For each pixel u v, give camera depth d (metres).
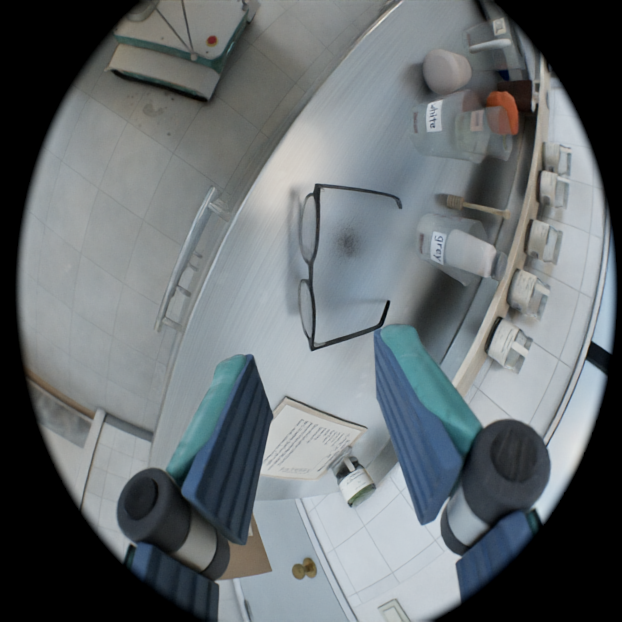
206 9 0.385
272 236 0.194
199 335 0.191
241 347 0.215
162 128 0.645
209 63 0.511
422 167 0.245
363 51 0.161
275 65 0.750
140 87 0.517
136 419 0.964
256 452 0.052
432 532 0.287
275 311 0.220
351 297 0.258
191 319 0.183
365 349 0.302
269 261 0.201
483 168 0.317
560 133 0.282
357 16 0.763
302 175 0.187
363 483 0.351
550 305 0.282
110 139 0.531
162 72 0.459
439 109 0.164
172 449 0.213
